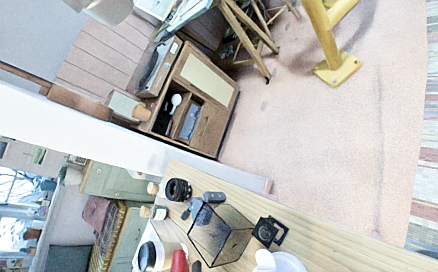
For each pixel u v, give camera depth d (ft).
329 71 3.455
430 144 2.078
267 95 4.539
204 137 4.434
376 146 2.570
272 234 0.790
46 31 2.680
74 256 4.822
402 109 2.454
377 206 2.307
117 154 1.576
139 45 4.279
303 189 3.161
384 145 2.495
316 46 3.983
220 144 4.998
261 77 4.909
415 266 0.506
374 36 3.088
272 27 5.334
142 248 1.113
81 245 5.251
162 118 4.564
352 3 2.366
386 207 2.227
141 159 1.746
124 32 3.973
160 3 3.758
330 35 2.688
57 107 1.206
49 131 1.187
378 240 0.614
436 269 0.465
